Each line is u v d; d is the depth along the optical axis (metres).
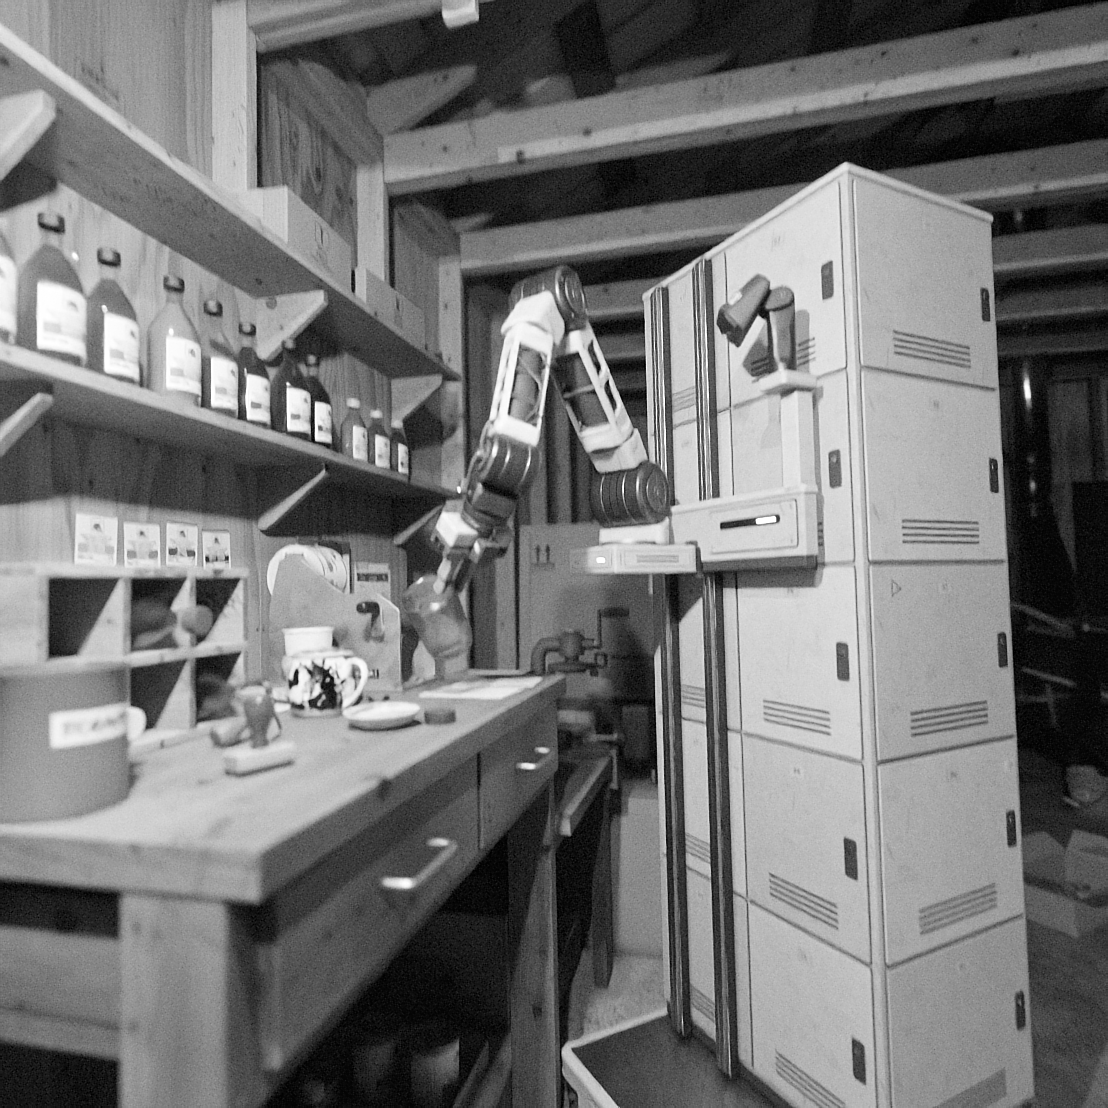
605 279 3.904
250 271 1.392
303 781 0.672
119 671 0.615
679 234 2.561
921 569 1.139
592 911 1.927
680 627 1.473
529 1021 1.382
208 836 0.526
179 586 0.880
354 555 1.890
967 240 1.238
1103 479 4.479
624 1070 1.350
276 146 1.784
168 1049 0.512
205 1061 0.505
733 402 1.331
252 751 0.704
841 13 2.864
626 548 1.259
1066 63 1.726
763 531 1.173
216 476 1.390
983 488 1.224
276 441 1.268
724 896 1.322
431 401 2.673
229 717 0.954
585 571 1.339
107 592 0.785
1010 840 1.207
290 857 0.534
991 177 2.326
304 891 0.570
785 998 1.216
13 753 0.564
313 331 1.722
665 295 1.502
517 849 1.400
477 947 1.495
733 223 2.517
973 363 1.229
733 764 1.331
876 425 1.107
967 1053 1.133
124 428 1.130
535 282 1.146
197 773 0.711
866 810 1.076
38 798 0.564
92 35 1.266
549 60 2.430
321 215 1.975
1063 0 3.803
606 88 2.624
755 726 1.280
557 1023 1.390
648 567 1.278
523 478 0.987
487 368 3.318
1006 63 1.757
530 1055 1.379
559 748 1.916
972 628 1.192
